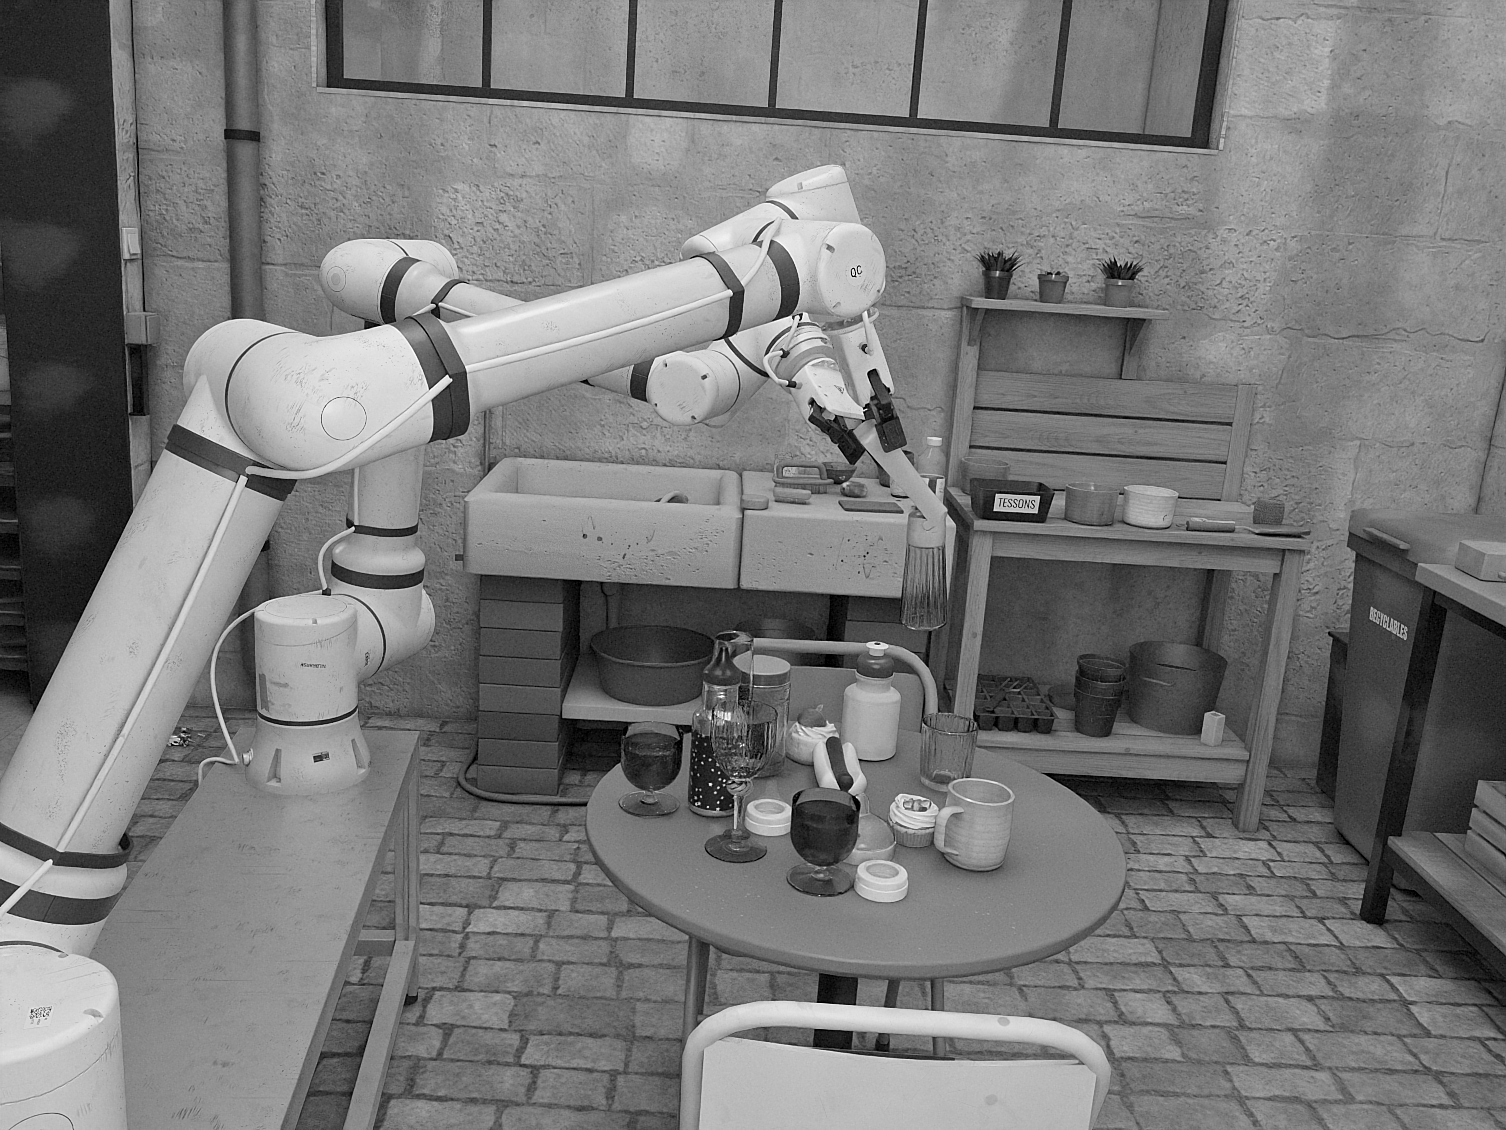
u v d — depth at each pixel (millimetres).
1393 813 2960
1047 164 3520
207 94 3443
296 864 1875
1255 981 2760
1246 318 3626
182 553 1186
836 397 1841
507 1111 2203
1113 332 3632
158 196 3504
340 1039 2361
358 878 1848
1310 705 3913
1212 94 3566
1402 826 2968
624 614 3808
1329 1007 2675
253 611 2218
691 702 3467
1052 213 3551
